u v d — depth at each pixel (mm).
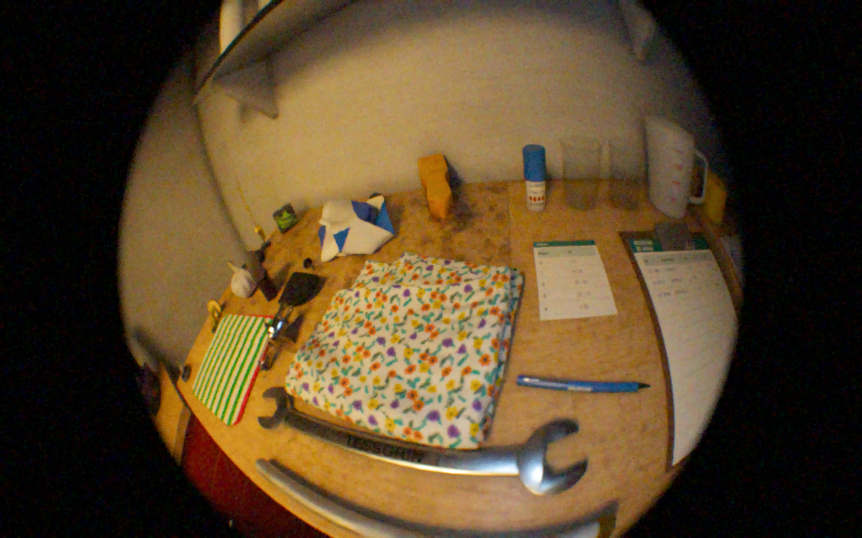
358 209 399
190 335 521
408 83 414
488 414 183
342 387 216
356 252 381
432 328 249
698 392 101
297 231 540
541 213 382
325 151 528
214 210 657
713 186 191
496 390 195
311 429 199
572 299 253
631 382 164
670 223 260
